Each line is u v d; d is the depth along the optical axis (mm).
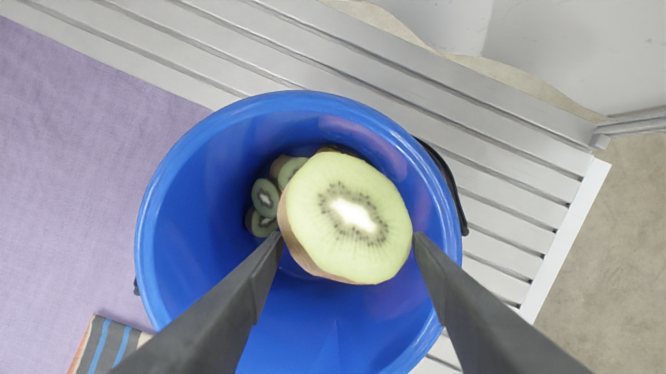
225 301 92
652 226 1456
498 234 562
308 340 392
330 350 376
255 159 462
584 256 1469
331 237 136
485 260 576
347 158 153
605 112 533
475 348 84
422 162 286
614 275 1474
